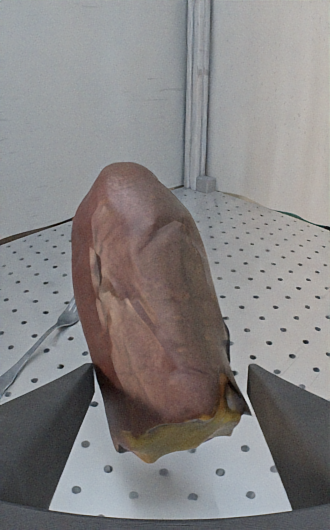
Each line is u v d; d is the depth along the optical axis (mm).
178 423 126
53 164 487
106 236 147
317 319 333
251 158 603
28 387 253
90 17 426
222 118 603
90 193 160
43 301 353
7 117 414
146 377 131
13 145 437
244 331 319
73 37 421
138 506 175
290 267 422
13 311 340
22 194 477
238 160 627
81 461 201
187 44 546
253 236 497
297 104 494
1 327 314
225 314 341
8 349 288
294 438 88
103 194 152
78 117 490
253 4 468
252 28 492
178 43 550
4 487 59
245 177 633
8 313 333
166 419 125
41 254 442
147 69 528
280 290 378
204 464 202
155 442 133
